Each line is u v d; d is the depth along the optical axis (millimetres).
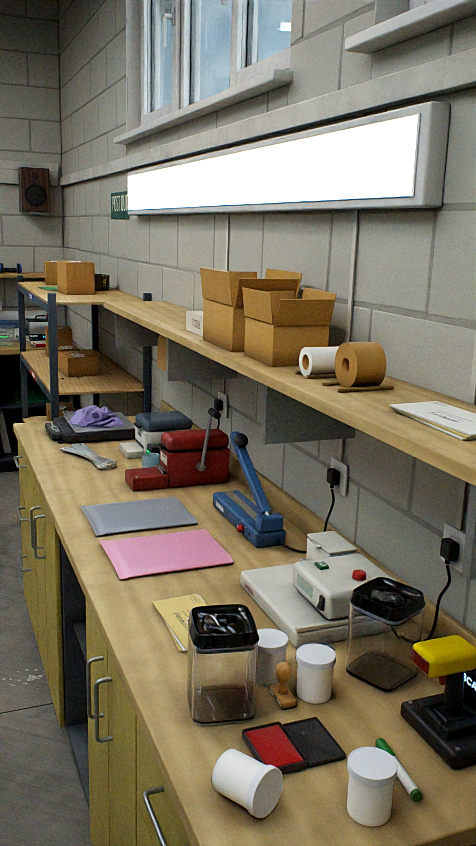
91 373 4039
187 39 3279
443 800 1193
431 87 1541
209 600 1811
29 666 3139
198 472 2606
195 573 1951
